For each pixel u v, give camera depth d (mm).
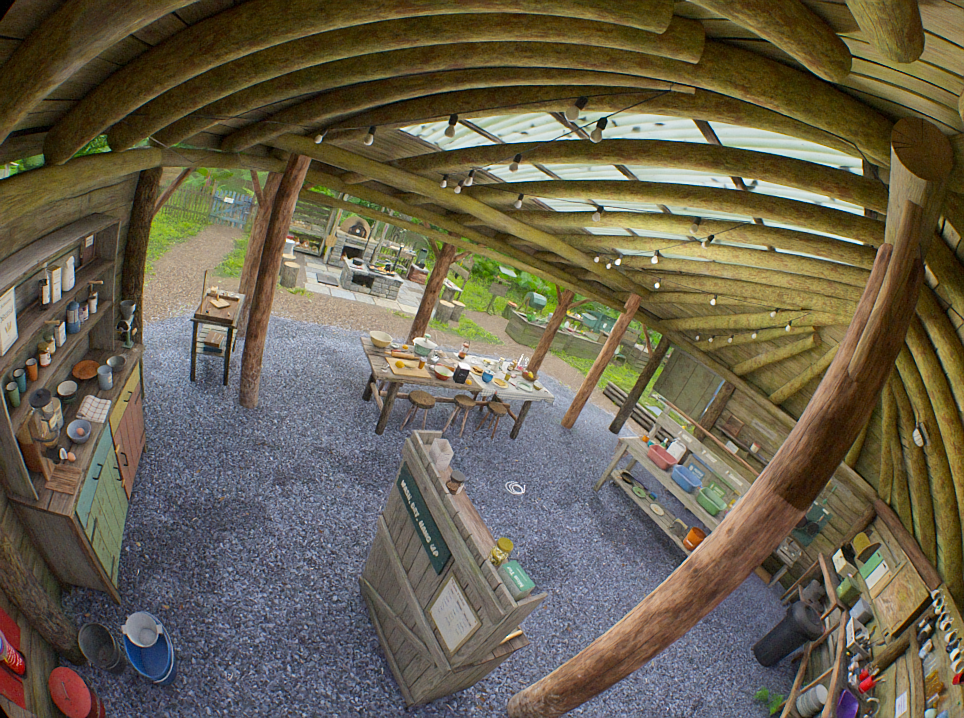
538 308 12024
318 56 799
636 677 2069
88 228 946
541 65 905
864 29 163
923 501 1573
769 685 1998
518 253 5608
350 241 8729
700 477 4810
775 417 4290
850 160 891
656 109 1088
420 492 1464
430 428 4279
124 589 1049
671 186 1852
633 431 7078
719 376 5324
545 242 3894
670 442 6987
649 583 3187
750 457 4643
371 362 3475
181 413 2496
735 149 1209
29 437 599
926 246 562
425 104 1742
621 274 4774
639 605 1305
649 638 1159
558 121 1814
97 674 494
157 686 738
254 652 1300
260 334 2834
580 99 961
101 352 1452
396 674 1485
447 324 8182
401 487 1601
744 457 4719
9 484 428
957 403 945
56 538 642
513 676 1862
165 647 965
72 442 905
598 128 1079
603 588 2929
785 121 790
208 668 1043
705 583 1071
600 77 1016
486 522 3224
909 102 332
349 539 2414
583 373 9429
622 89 1099
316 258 8790
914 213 461
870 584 2104
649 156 1497
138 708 536
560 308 6701
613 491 4652
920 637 807
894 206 566
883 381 756
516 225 3626
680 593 1136
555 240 3947
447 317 8151
